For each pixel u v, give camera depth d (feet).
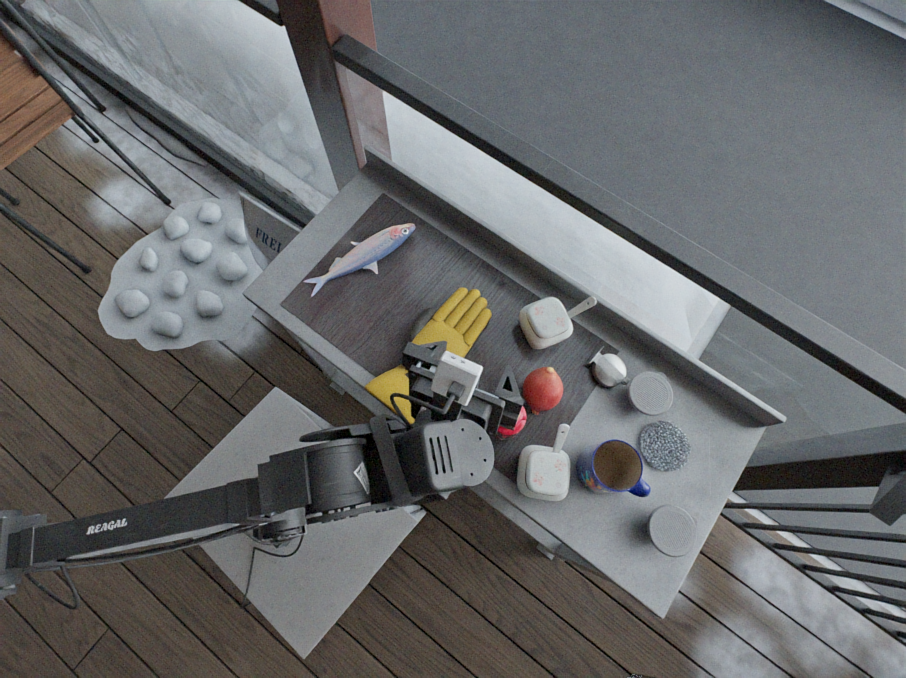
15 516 1.735
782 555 5.000
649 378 2.944
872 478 2.955
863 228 6.678
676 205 6.780
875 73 7.545
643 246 2.571
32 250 6.501
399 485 1.379
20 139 5.220
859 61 7.620
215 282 6.355
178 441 5.720
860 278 6.439
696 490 2.885
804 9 7.965
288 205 6.360
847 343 2.353
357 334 3.177
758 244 6.593
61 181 6.844
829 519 5.492
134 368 5.996
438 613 5.167
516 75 7.501
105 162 6.948
